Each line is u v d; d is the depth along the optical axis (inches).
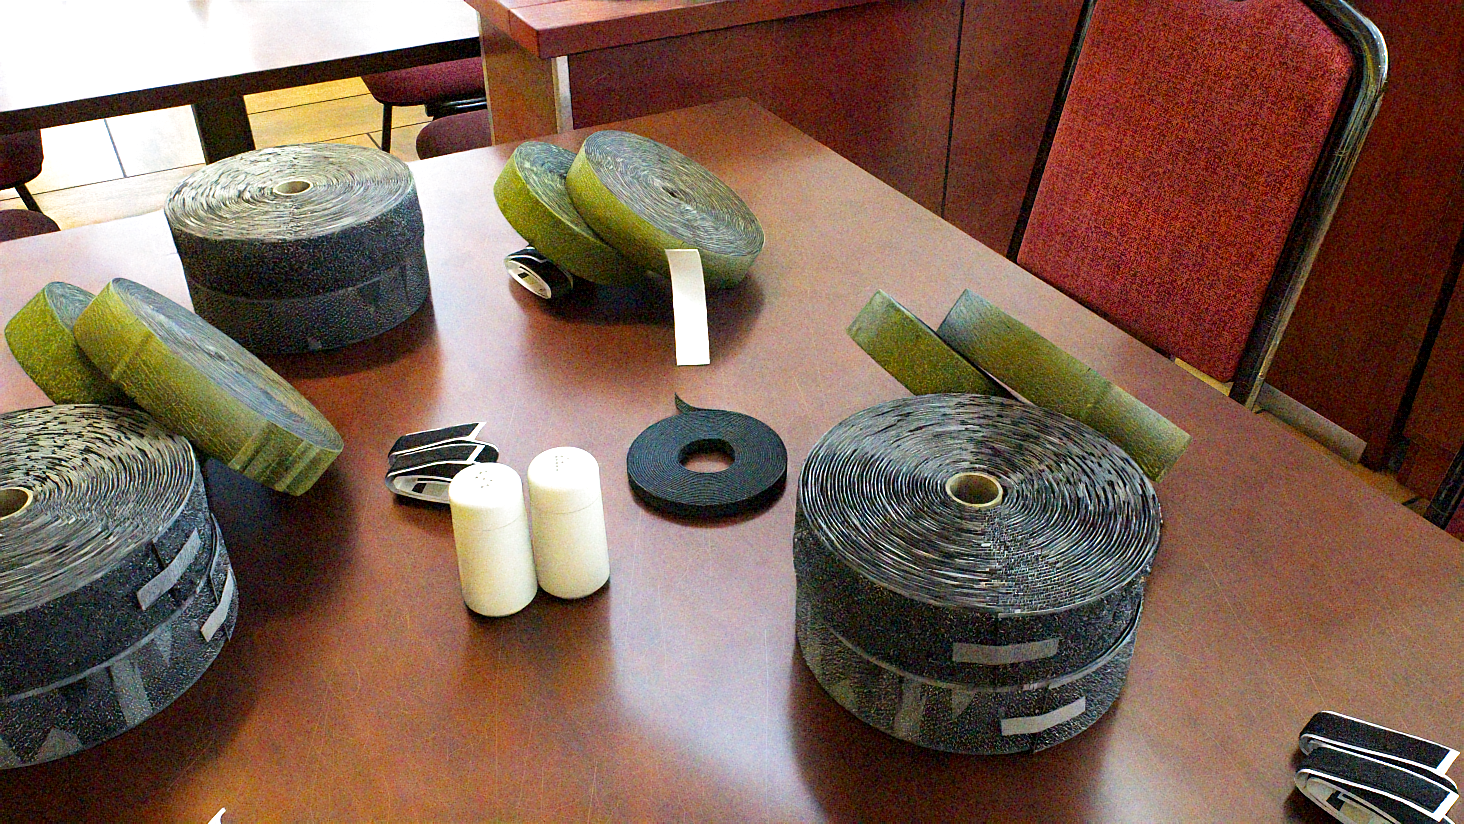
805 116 61.80
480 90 96.48
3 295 41.44
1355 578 29.66
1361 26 47.80
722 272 39.97
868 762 25.10
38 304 29.87
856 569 24.09
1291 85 49.65
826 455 27.28
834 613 25.16
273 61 61.29
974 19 64.00
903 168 66.60
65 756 25.25
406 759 25.19
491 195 48.03
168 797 24.42
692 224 39.89
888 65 62.75
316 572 29.91
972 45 64.77
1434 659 27.45
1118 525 25.14
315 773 24.90
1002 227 72.54
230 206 37.98
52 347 29.15
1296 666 27.28
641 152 42.20
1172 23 53.85
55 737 24.95
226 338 33.57
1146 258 56.25
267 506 32.03
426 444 32.68
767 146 52.08
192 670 26.81
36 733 24.62
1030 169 71.32
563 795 24.44
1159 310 55.98
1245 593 29.23
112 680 25.07
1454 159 71.87
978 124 67.68
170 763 25.12
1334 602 28.97
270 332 37.76
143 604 24.91
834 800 24.33
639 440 33.74
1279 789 24.53
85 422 28.25
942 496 25.94
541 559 28.60
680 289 38.84
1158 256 55.70
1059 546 24.60
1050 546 24.64
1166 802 24.27
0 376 37.25
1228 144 52.21
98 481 26.43
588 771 24.93
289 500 32.24
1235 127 51.85
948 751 25.30
